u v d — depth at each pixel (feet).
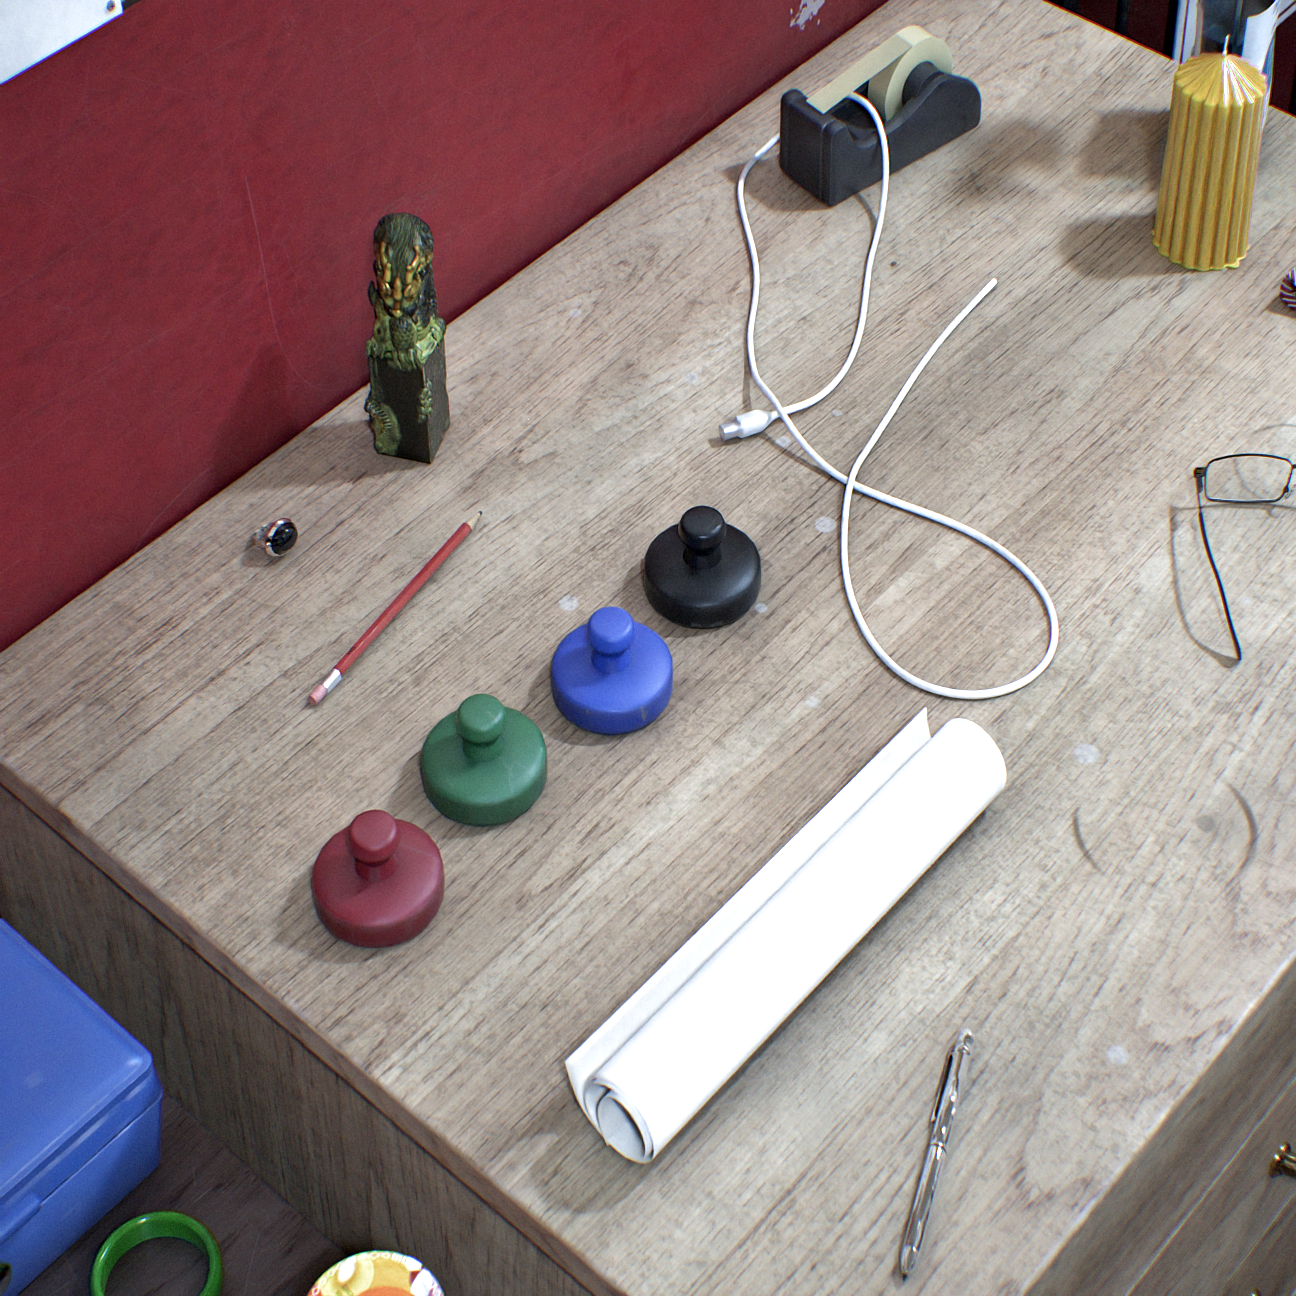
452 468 5.471
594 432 5.543
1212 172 5.750
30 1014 4.672
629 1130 4.310
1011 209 6.064
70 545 5.169
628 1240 4.181
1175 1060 4.405
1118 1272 4.602
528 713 4.982
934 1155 4.245
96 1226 4.701
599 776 4.868
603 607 5.177
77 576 5.219
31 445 4.983
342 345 5.573
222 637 5.136
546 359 5.713
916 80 6.117
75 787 4.870
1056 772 4.857
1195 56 5.777
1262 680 5.011
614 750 4.913
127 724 4.979
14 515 5.019
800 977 4.404
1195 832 4.751
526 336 5.770
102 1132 4.577
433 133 5.535
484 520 5.358
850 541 5.297
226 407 5.366
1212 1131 4.717
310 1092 4.719
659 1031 4.275
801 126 6.034
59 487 5.084
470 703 4.779
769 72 6.418
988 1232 4.180
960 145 6.243
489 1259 4.508
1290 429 5.514
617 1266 4.148
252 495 5.422
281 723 4.974
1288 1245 5.494
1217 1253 5.073
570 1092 4.379
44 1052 4.614
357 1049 4.447
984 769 4.696
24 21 4.561
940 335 5.726
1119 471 5.431
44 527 5.094
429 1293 4.187
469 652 5.097
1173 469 5.432
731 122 6.325
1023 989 4.512
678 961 4.440
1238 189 5.790
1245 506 5.351
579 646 4.998
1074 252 5.947
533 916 4.641
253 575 5.257
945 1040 4.441
